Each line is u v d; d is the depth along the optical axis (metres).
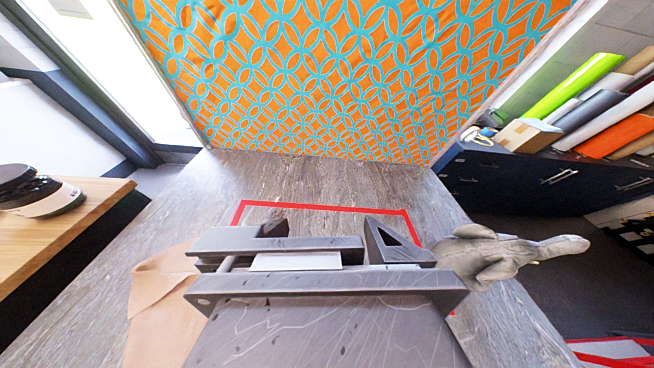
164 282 0.366
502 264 0.342
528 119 0.964
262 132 0.711
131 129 1.403
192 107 0.613
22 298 0.319
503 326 0.405
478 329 0.394
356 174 0.768
